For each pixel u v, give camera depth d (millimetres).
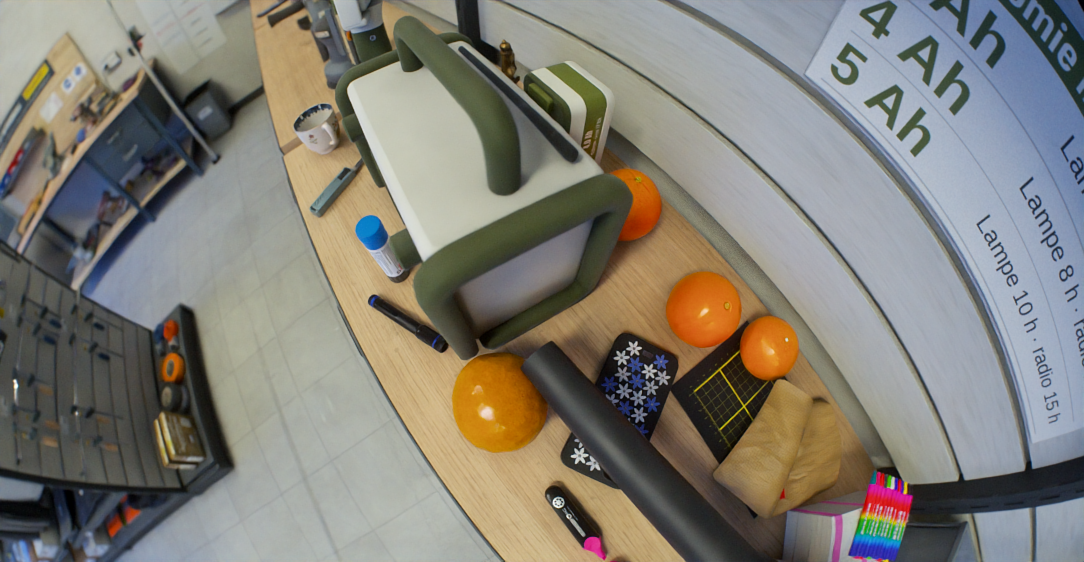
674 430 312
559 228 196
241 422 1090
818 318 300
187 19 1051
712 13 209
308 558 906
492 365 261
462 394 255
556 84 263
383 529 987
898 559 178
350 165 436
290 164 443
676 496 204
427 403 318
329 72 489
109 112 780
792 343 282
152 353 1041
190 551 803
